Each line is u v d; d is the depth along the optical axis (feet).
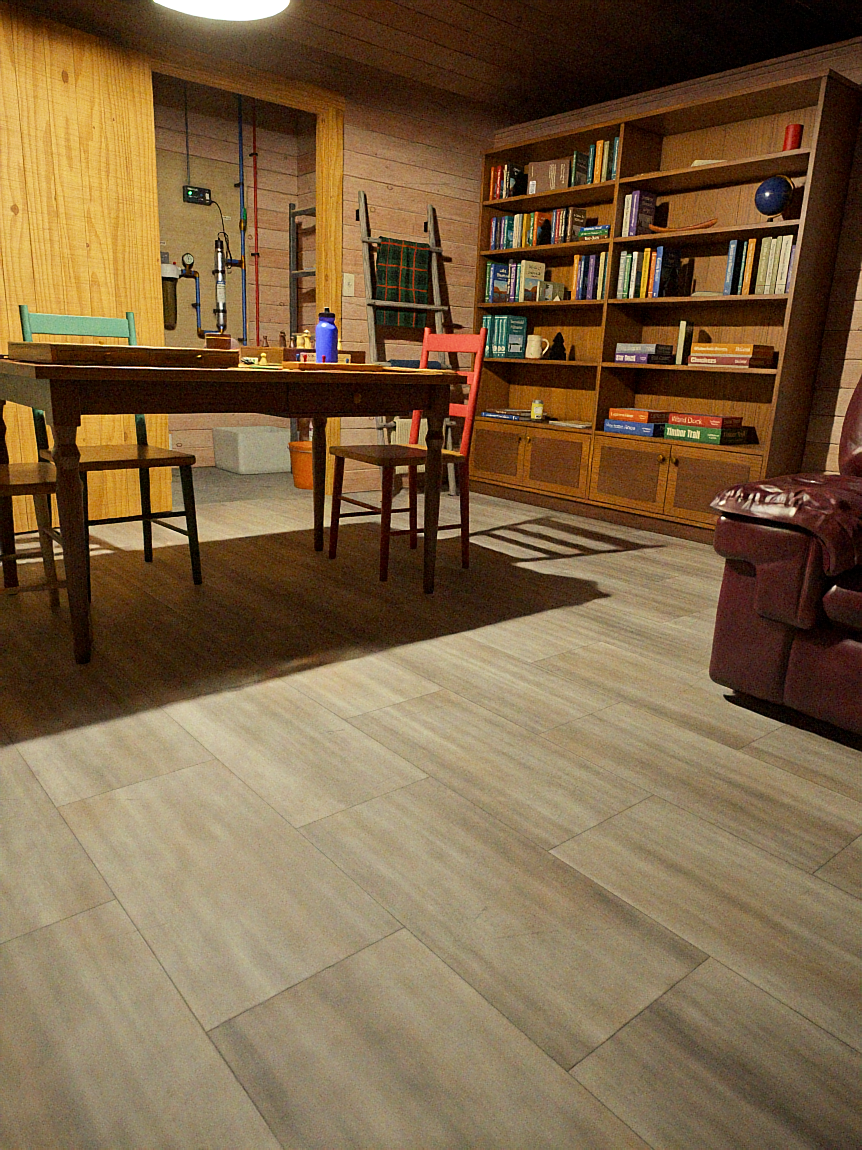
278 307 18.106
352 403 7.794
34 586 6.771
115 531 11.400
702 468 11.943
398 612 8.339
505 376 15.993
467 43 13.646
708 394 12.815
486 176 14.519
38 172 10.213
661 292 12.320
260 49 12.276
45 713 5.753
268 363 9.005
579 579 9.899
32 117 10.029
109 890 3.922
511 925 3.796
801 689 5.866
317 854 4.271
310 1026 3.181
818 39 16.234
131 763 5.117
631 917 3.886
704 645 7.733
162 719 5.736
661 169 12.881
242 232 16.793
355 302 14.400
